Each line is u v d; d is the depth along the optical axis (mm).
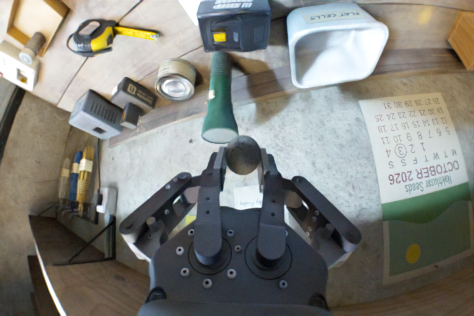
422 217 174
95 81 321
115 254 419
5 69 138
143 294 252
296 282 52
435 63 196
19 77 186
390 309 131
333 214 80
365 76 246
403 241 180
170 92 352
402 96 238
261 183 125
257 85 356
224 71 285
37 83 251
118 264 380
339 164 268
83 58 248
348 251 66
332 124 292
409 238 176
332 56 278
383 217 209
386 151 234
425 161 193
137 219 75
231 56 321
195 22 239
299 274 55
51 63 222
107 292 219
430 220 164
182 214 105
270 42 288
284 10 222
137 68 318
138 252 73
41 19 127
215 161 128
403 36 211
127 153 521
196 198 113
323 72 279
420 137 207
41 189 802
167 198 90
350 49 262
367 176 242
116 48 254
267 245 59
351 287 198
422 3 131
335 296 203
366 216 225
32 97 747
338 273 215
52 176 919
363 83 284
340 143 277
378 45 182
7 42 110
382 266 186
